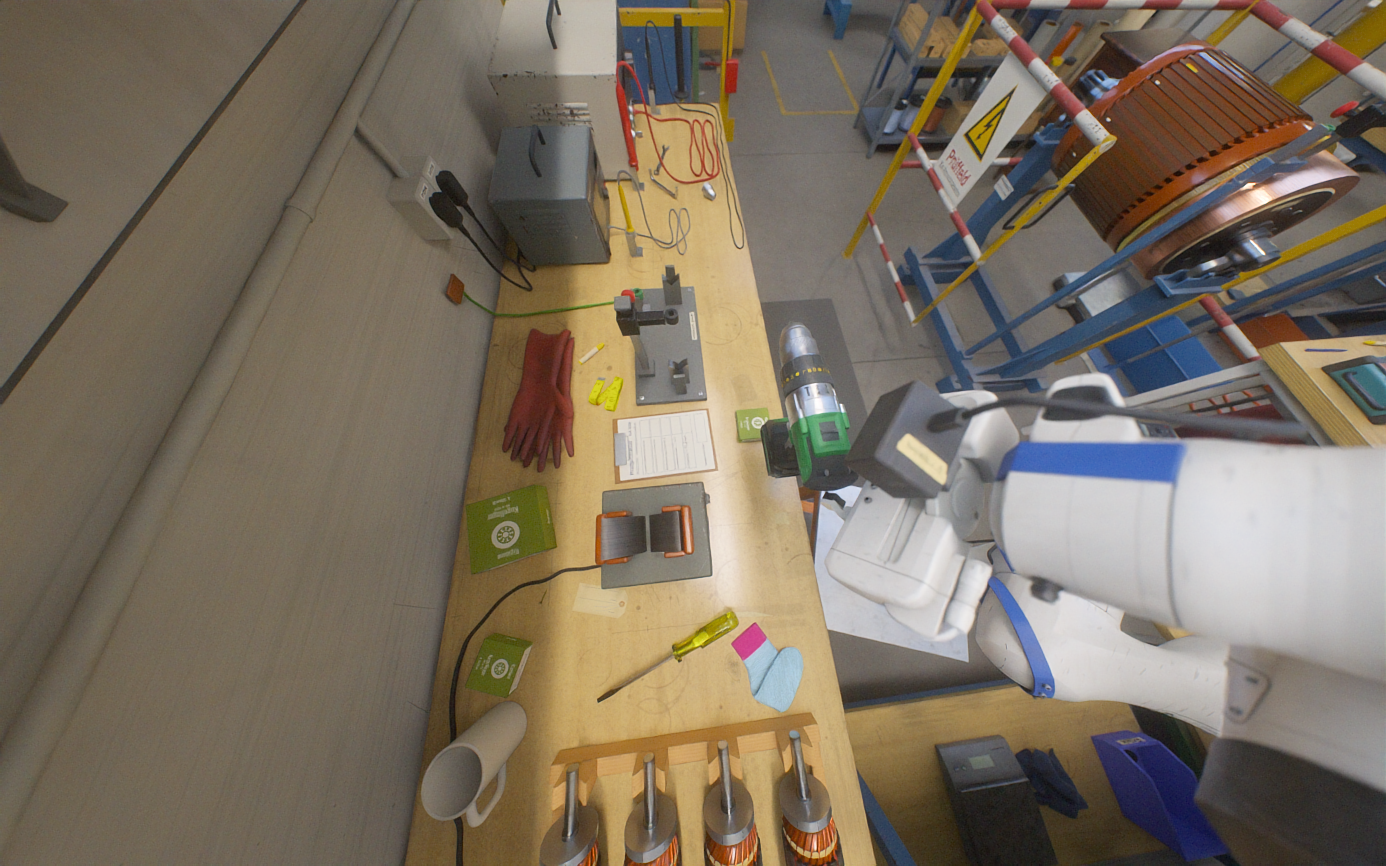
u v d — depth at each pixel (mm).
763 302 1801
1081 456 126
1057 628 322
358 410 405
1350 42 2078
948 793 876
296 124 367
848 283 1878
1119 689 292
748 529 547
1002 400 125
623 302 437
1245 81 796
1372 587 75
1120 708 968
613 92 681
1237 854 106
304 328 356
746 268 763
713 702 459
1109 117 964
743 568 525
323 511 357
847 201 2141
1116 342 1719
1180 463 106
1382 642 75
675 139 936
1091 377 154
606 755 414
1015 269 1965
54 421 212
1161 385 1579
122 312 241
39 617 201
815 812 357
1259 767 105
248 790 281
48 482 208
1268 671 114
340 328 393
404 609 441
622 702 456
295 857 307
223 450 286
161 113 269
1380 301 1942
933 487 153
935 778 895
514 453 567
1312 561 81
